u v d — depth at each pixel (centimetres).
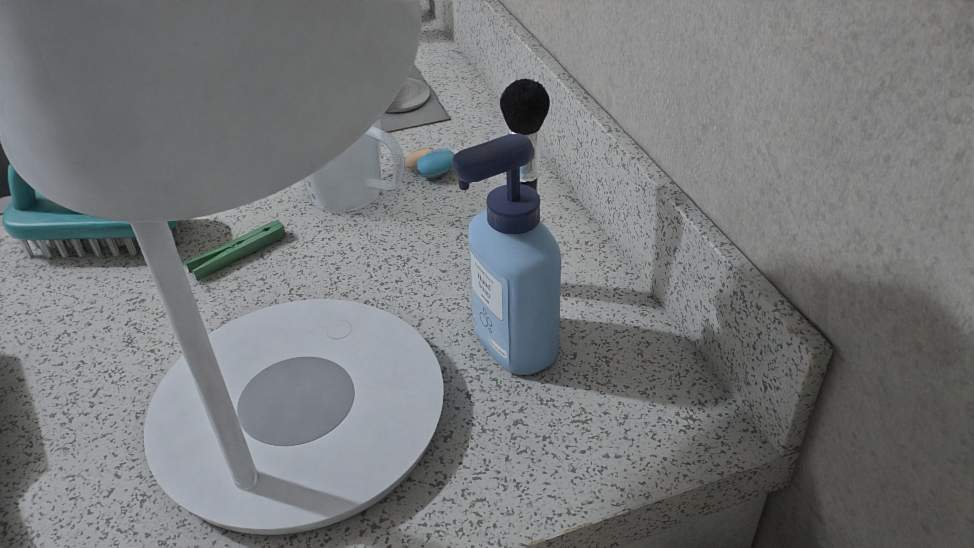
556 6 70.3
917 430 41.5
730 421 53.5
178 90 30.2
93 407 56.1
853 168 41.1
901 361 41.3
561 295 63.1
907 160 37.7
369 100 34.5
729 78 49.2
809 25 41.6
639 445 52.3
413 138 80.7
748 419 53.6
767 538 58.7
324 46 32.2
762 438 52.4
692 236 54.8
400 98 84.7
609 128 63.7
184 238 69.9
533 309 52.7
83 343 60.7
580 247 67.3
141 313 63.0
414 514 49.0
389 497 50.0
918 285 39.0
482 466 51.5
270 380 55.1
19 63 30.1
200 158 31.9
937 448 40.5
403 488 50.4
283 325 59.0
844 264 43.6
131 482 51.4
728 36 48.2
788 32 43.2
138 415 55.4
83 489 51.1
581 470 51.0
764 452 51.6
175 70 29.7
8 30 29.2
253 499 48.3
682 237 56.1
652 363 57.5
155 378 57.9
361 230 69.9
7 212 66.9
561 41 71.2
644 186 59.6
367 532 48.2
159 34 28.9
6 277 66.7
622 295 62.8
